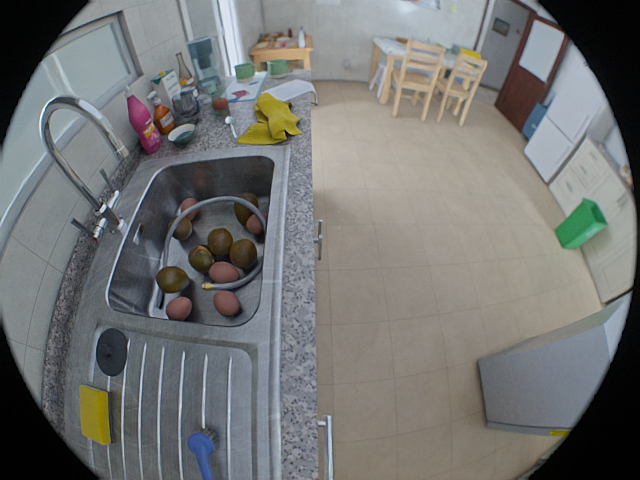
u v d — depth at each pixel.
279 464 0.231
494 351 1.046
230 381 0.307
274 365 0.319
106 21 0.311
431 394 0.962
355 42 2.447
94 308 0.346
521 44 1.835
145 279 0.519
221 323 0.515
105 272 0.394
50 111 0.169
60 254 0.335
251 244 0.563
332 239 1.496
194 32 2.122
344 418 0.928
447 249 1.447
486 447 0.718
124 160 0.551
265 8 1.995
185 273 0.543
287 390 0.301
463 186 1.787
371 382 1.028
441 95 2.931
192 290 0.559
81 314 0.334
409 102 2.653
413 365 1.062
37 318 0.239
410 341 1.137
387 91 2.400
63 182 0.337
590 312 1.037
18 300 0.195
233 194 0.703
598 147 1.014
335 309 1.252
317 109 2.431
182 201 0.702
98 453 0.180
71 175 0.295
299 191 0.511
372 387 1.013
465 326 1.155
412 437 0.839
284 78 0.908
